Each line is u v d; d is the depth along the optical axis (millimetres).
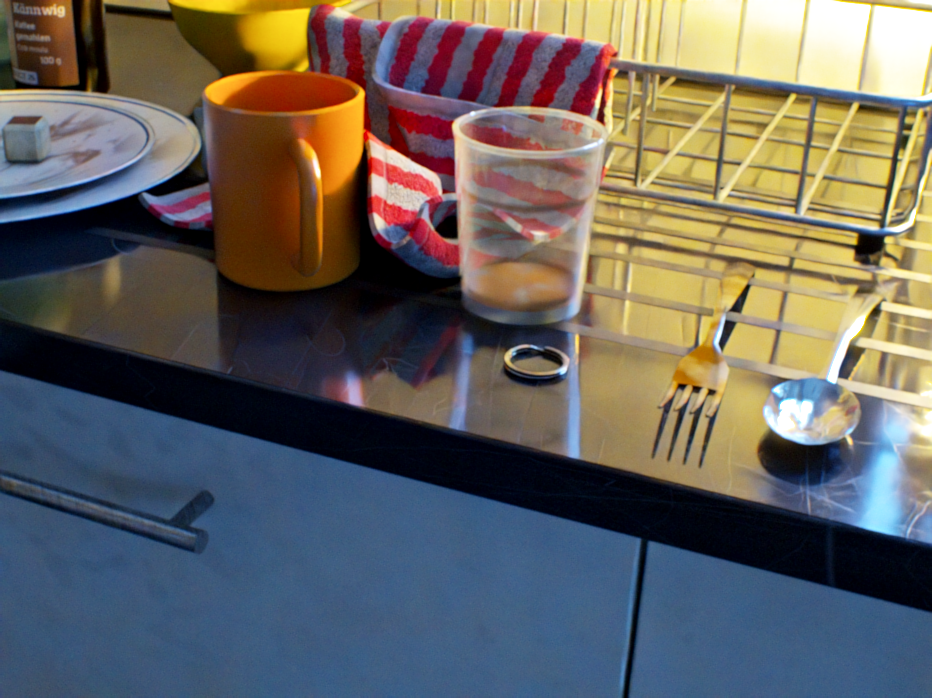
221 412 581
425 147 742
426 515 587
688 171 844
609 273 686
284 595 647
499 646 603
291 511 621
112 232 720
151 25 1189
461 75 754
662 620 558
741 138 915
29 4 899
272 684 680
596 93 722
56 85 926
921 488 502
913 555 470
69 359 607
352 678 653
